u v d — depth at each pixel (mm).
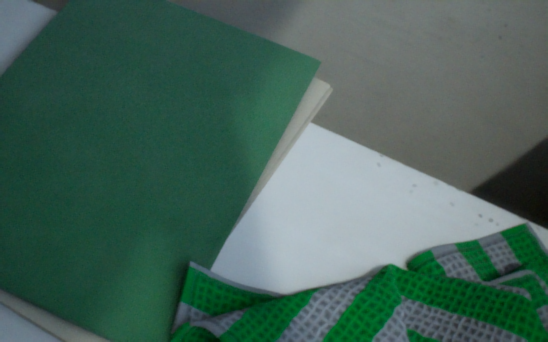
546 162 1018
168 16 776
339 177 707
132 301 589
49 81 702
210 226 640
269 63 760
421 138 1074
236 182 670
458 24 944
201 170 672
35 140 661
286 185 692
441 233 689
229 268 634
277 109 727
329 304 602
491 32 933
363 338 588
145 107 702
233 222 646
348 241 668
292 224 669
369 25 994
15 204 621
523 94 969
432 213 701
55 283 586
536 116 981
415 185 716
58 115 681
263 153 694
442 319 608
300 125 728
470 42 953
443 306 615
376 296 606
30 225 612
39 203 625
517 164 1039
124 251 613
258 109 723
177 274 609
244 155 689
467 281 619
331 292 608
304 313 597
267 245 653
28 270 589
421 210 701
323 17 1012
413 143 1085
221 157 683
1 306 579
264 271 637
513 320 580
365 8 980
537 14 894
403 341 587
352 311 598
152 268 608
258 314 584
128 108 699
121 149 671
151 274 605
